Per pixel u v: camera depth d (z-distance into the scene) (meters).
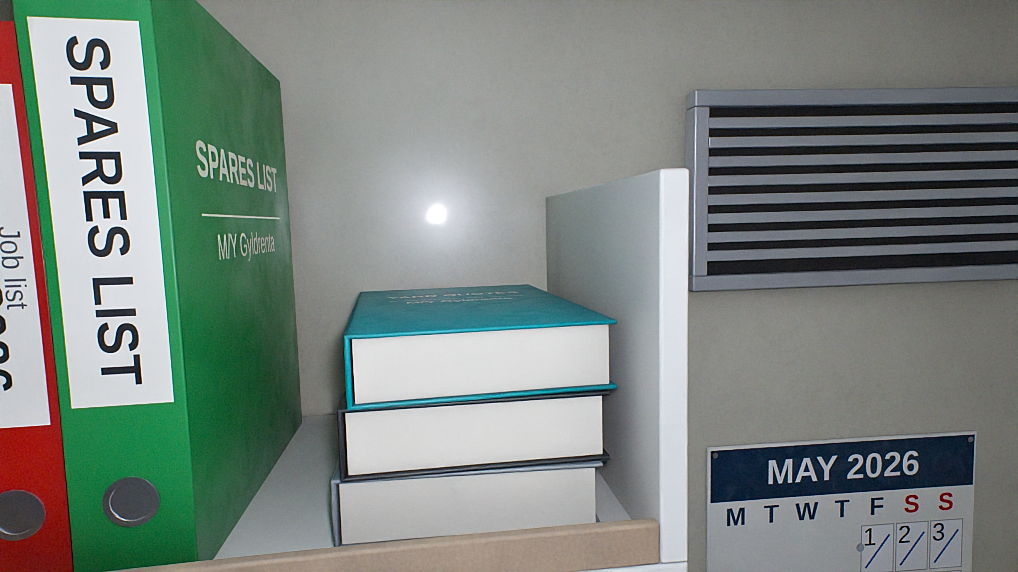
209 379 0.335
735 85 0.605
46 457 0.306
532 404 0.345
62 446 0.306
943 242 0.639
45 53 0.280
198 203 0.329
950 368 0.668
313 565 0.293
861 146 0.616
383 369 0.327
